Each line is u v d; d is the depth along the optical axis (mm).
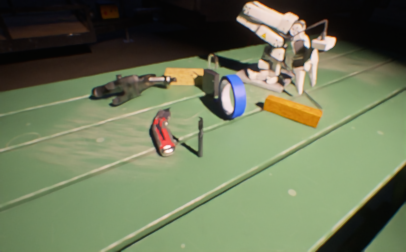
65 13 3067
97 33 2620
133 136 447
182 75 627
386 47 1965
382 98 626
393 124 517
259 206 326
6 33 1937
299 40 538
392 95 667
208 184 355
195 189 346
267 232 294
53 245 271
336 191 353
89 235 282
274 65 620
